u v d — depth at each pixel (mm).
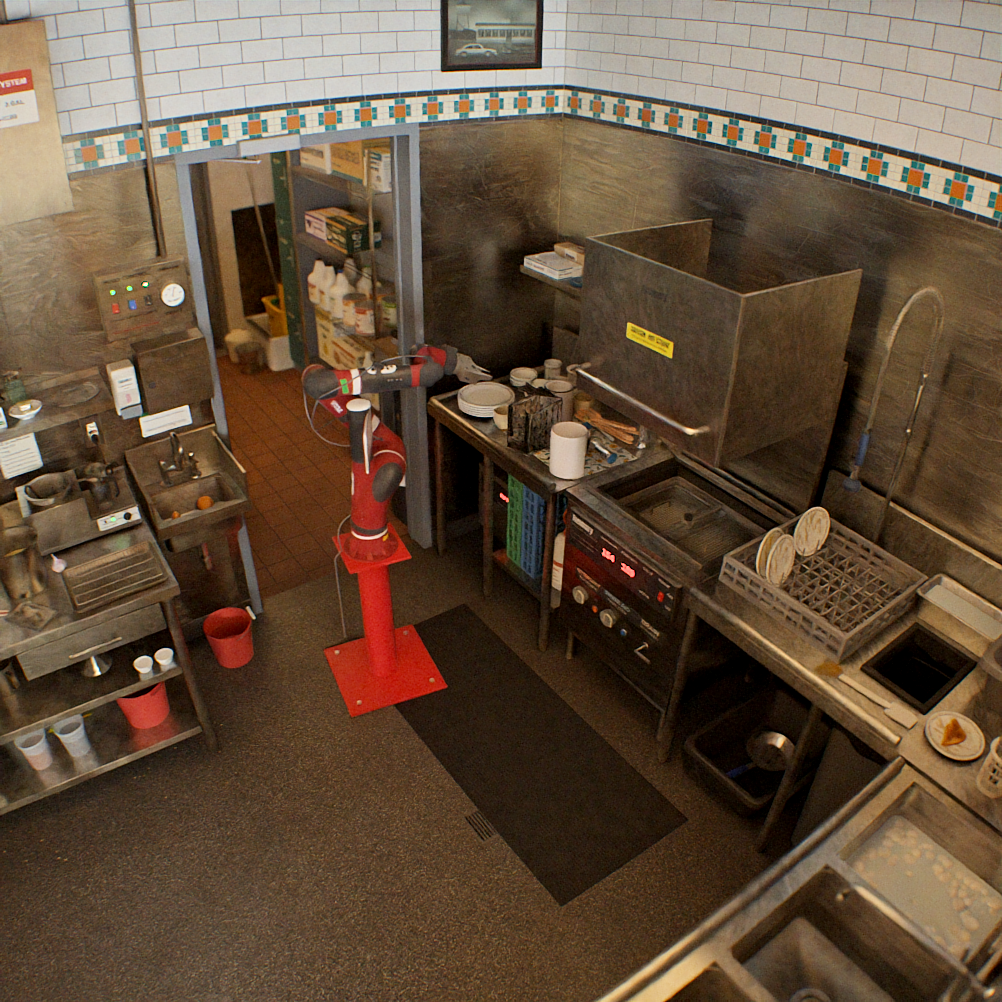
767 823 2602
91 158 2395
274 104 2672
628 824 2814
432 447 3894
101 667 2671
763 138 2607
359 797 2900
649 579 2789
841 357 2536
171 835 2710
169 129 2501
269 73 2601
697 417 2376
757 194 2718
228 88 2547
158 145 2507
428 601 3842
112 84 2315
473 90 3093
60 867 2551
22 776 2639
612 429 3408
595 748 3112
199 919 2442
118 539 2732
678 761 3059
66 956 2273
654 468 3260
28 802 2579
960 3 1867
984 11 1822
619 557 2896
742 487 3105
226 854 2662
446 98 3045
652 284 2346
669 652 2856
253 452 4991
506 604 3834
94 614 2399
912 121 2138
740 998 1515
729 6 2500
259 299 6245
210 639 3342
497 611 3791
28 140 2100
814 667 2292
